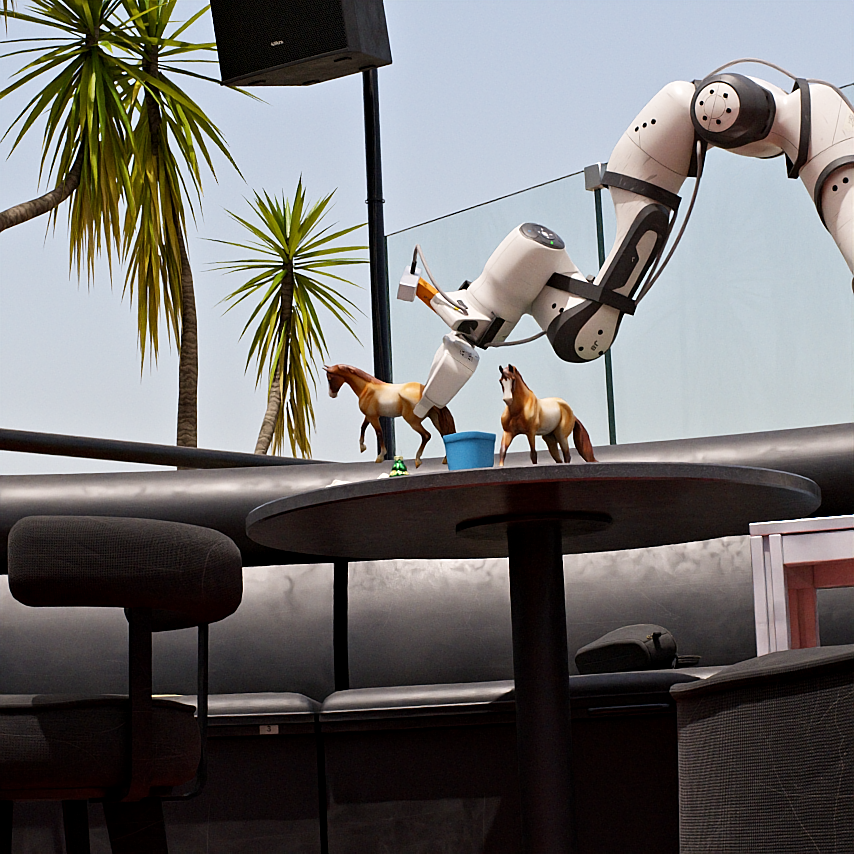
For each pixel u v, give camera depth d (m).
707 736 1.242
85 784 2.535
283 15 6.113
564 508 2.865
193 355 6.430
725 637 3.859
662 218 3.059
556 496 2.750
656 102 3.050
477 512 2.865
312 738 3.533
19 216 6.039
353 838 3.494
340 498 2.711
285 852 3.493
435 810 3.466
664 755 3.385
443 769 3.474
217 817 3.488
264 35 6.152
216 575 2.634
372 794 3.497
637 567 3.970
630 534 3.177
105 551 2.511
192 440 6.381
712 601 3.893
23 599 2.493
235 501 4.089
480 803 3.449
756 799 1.188
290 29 6.105
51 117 6.174
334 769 3.520
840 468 3.890
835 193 2.885
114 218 6.281
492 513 2.881
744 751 1.201
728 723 1.219
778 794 1.175
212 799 3.492
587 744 3.420
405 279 3.128
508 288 3.095
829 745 1.154
